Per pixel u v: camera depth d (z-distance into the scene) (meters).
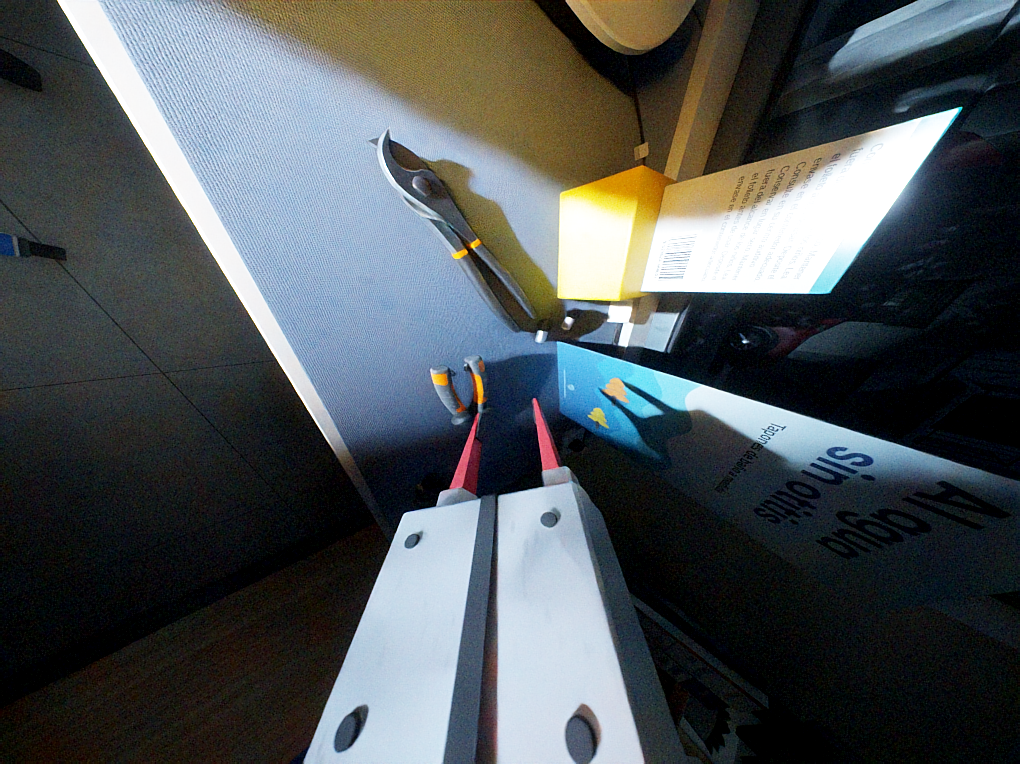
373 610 0.079
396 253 0.208
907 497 0.153
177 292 0.481
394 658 0.067
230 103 0.131
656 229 0.269
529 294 0.321
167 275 0.465
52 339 0.422
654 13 0.204
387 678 0.064
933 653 0.358
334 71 0.147
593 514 0.098
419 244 0.216
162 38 0.113
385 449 0.289
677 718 0.501
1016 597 0.339
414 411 0.291
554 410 0.495
